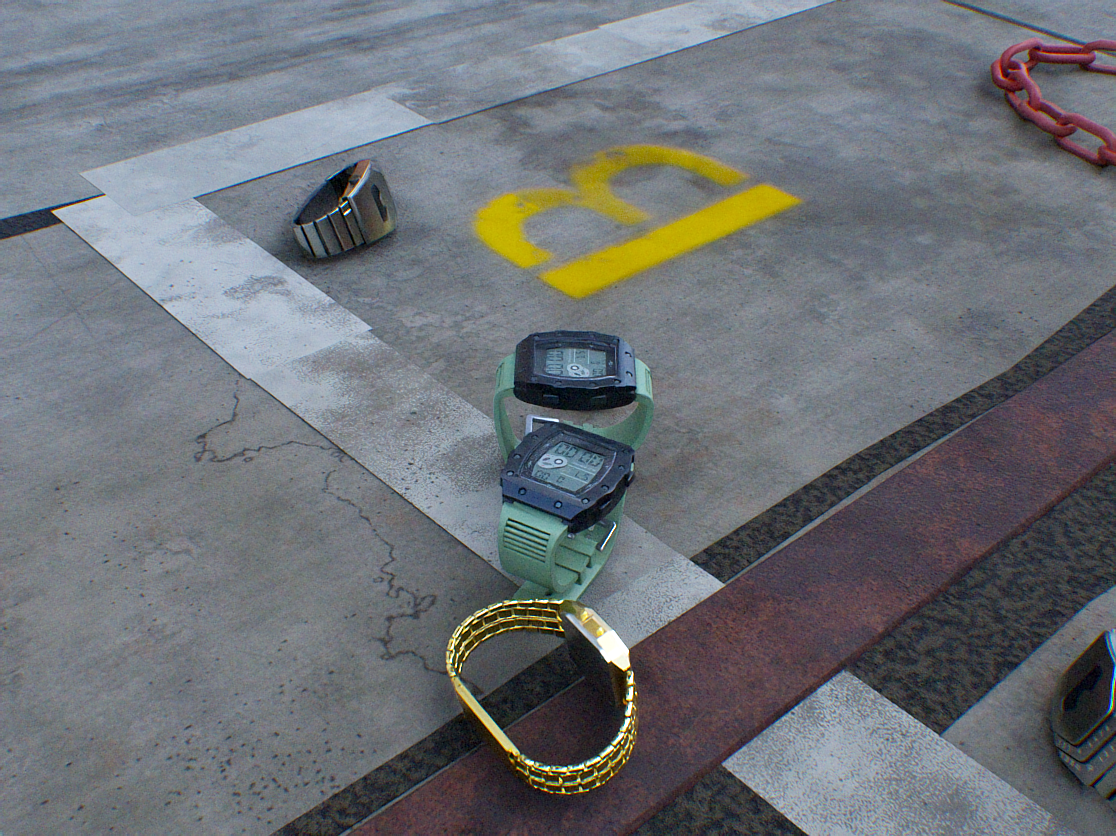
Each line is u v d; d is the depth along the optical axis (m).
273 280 0.708
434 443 0.597
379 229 0.733
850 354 0.673
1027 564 0.546
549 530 0.471
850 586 0.527
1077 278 0.748
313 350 0.654
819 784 0.449
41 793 0.434
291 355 0.650
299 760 0.449
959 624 0.515
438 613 0.510
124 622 0.499
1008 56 0.986
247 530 0.544
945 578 0.534
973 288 0.734
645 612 0.514
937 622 0.516
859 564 0.538
